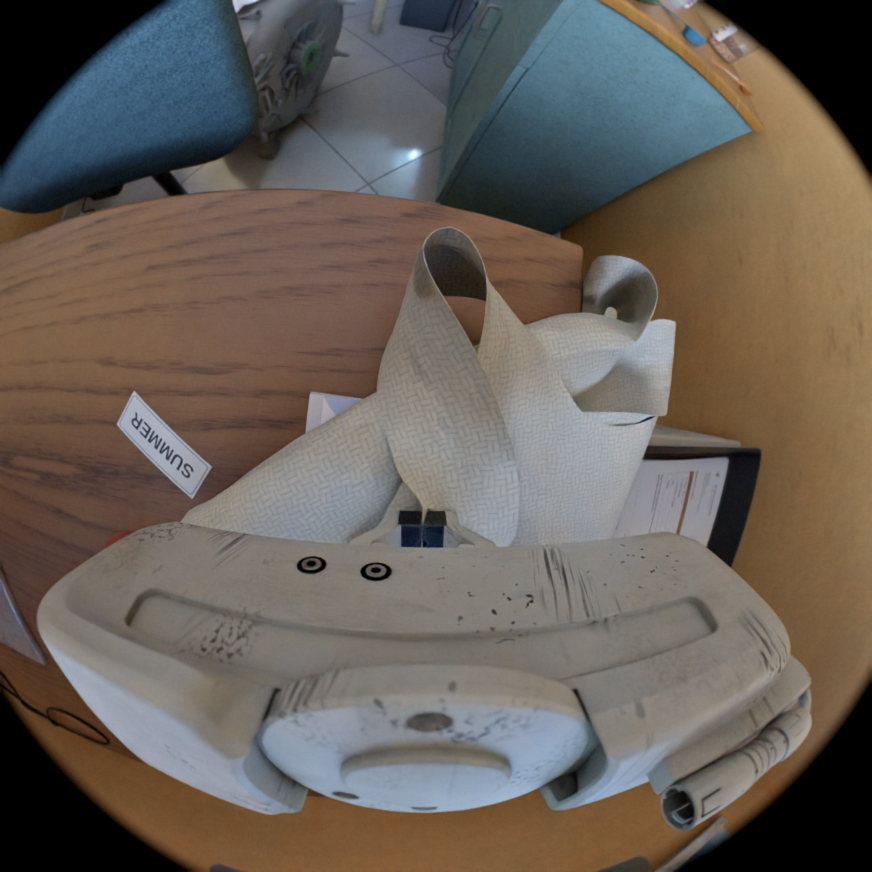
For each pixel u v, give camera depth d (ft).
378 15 1.828
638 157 1.410
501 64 1.143
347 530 0.500
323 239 0.496
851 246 0.461
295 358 0.519
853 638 0.372
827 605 0.572
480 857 0.529
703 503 1.123
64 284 0.354
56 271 0.338
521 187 2.163
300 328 0.513
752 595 0.180
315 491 0.443
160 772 0.568
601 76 0.861
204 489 0.508
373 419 0.458
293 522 0.440
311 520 0.455
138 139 0.436
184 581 0.209
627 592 0.228
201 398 0.486
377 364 0.554
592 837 0.536
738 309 1.208
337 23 1.361
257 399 0.513
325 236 0.496
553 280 0.607
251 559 0.261
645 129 1.133
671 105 0.861
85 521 0.436
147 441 0.464
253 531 0.416
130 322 0.424
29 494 0.376
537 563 0.283
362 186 2.624
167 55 0.218
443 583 0.256
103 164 0.450
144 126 0.400
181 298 0.448
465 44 1.879
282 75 1.439
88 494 0.435
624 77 0.811
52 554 0.406
